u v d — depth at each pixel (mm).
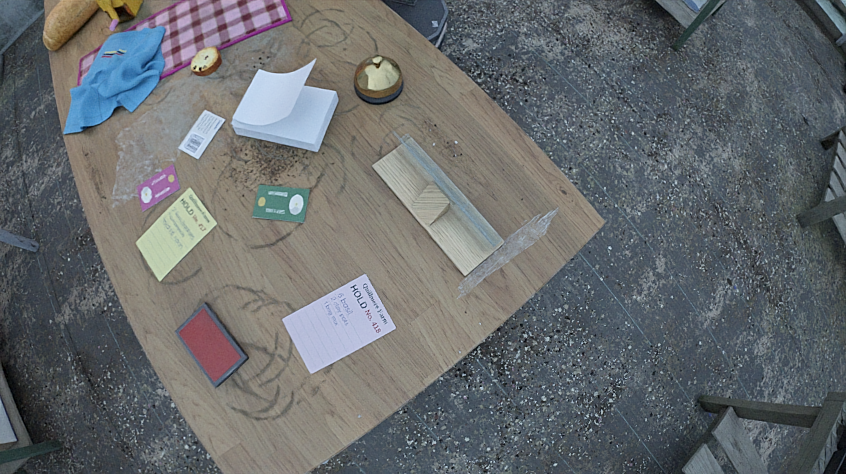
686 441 1245
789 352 1336
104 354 1318
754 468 970
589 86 1717
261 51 661
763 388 1291
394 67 596
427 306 539
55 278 1401
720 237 1512
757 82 1829
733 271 1464
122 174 589
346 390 504
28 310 1344
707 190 1578
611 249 1489
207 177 588
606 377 1342
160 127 616
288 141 591
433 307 539
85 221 1484
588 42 1803
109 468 1167
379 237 565
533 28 1813
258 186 585
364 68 587
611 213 1534
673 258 1481
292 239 562
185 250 552
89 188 581
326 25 679
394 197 583
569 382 1340
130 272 541
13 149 1600
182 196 577
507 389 1335
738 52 1895
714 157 1636
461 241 557
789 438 1192
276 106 554
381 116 621
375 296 540
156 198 574
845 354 1301
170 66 650
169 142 607
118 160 597
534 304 1426
